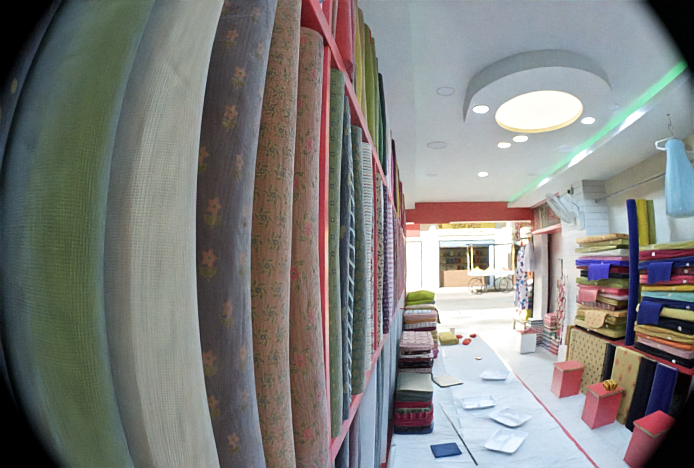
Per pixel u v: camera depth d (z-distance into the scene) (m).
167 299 0.135
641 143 1.860
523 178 3.693
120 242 0.130
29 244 0.082
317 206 0.395
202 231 0.193
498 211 5.202
